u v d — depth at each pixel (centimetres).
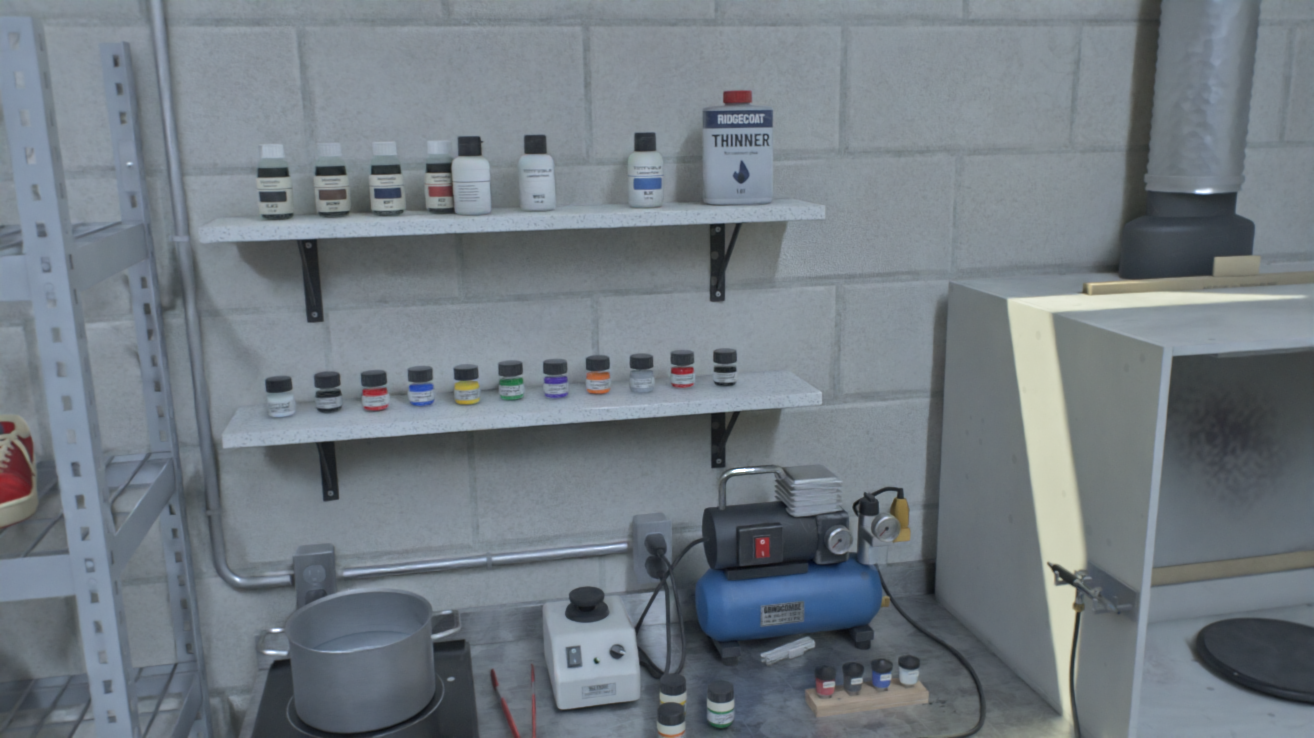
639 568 177.8
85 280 124.1
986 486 170.7
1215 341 129.6
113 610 126.0
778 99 170.4
